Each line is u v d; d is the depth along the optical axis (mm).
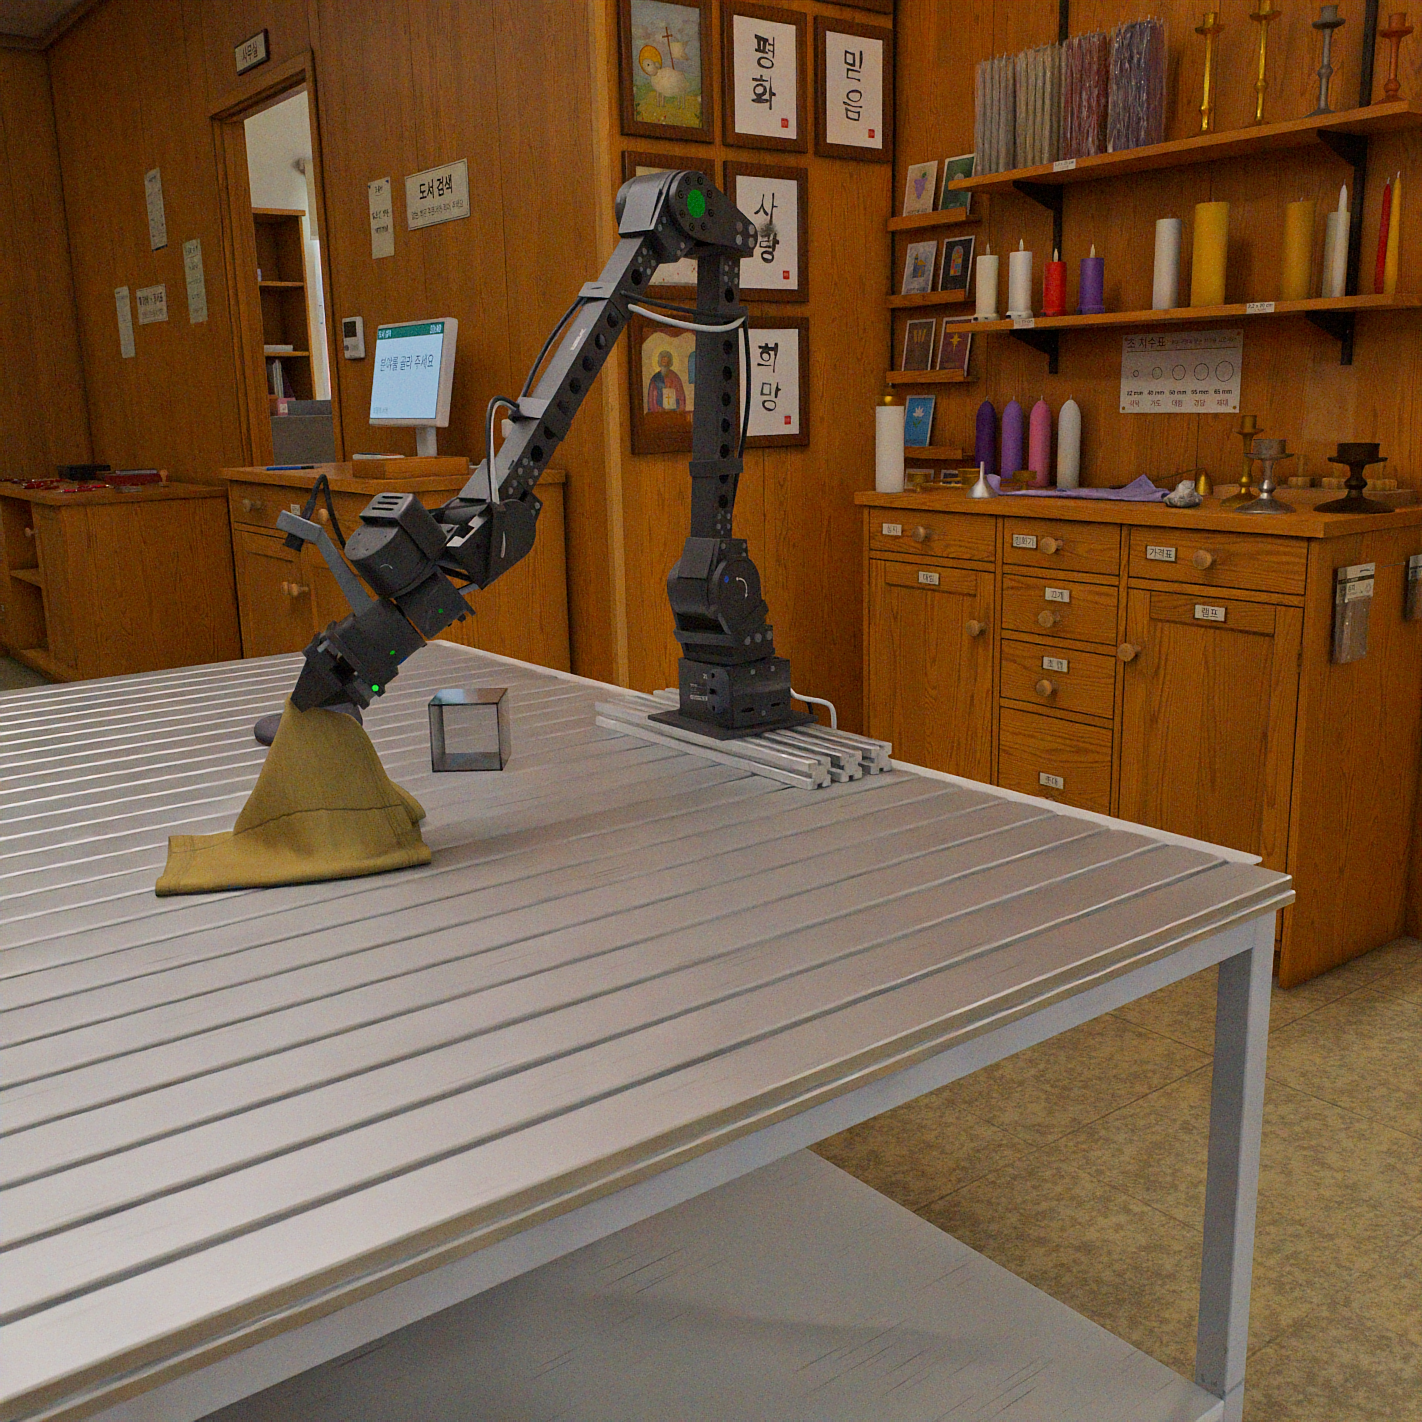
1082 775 2896
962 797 1387
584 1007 932
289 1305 651
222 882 1167
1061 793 2948
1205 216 2787
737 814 1348
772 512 3563
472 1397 1256
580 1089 822
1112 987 1027
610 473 3257
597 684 1982
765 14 3292
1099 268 3032
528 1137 770
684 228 1383
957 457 3523
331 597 3459
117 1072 856
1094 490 3054
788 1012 917
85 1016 936
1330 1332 1659
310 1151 761
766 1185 1580
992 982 956
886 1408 1231
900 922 1067
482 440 3732
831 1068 849
